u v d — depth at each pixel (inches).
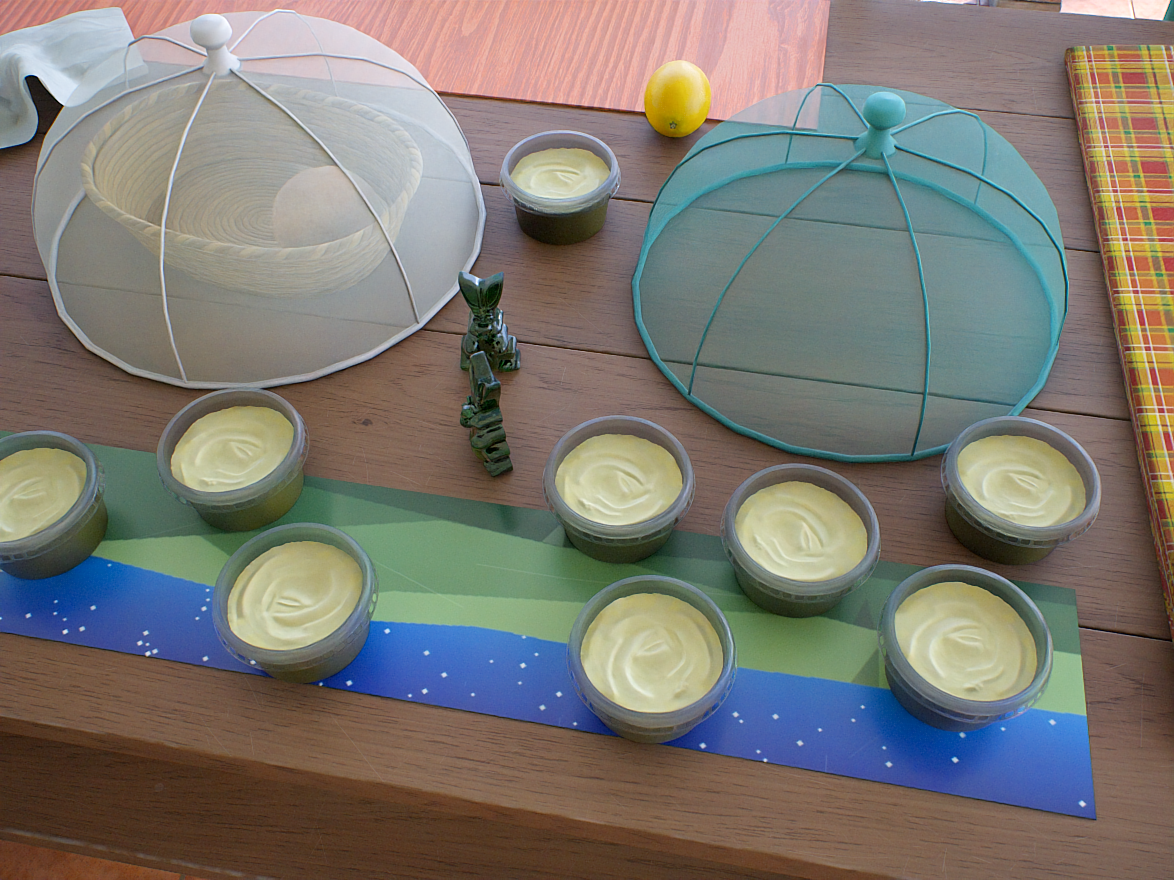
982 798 25.54
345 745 26.55
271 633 26.60
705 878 36.04
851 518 28.42
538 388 33.31
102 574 29.50
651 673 25.94
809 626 28.28
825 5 45.49
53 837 37.15
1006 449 29.76
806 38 44.08
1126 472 31.15
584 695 27.21
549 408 32.83
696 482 31.13
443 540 30.00
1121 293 34.69
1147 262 35.39
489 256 36.84
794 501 28.79
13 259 37.03
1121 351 33.58
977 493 28.89
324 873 36.29
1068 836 25.04
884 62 43.22
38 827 37.34
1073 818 25.28
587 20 45.06
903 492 30.83
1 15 45.76
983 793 25.61
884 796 25.64
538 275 36.26
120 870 53.85
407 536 30.10
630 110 41.40
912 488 30.91
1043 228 30.90
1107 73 41.39
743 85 42.24
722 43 43.94
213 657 27.97
